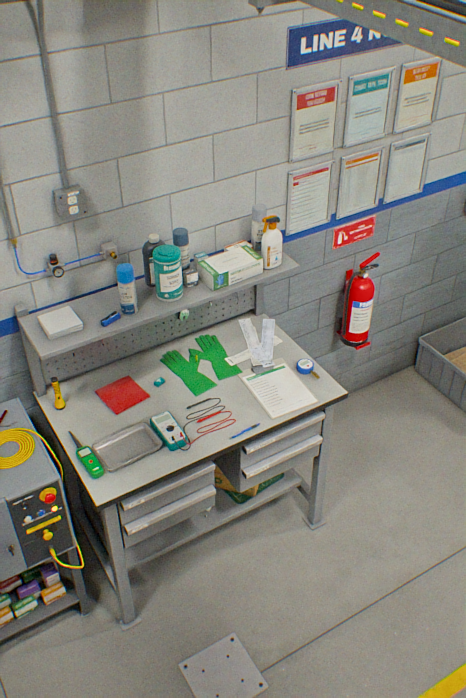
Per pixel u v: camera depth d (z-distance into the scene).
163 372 3.142
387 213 3.633
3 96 2.330
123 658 3.077
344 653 3.094
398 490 3.778
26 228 2.627
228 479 3.175
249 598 3.295
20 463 2.657
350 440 4.052
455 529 3.588
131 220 2.848
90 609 3.246
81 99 2.472
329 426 3.183
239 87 2.777
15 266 2.687
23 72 2.322
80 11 2.312
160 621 3.208
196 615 3.230
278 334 3.347
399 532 3.574
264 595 3.307
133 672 3.030
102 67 2.450
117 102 2.547
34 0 2.222
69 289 2.870
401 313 4.175
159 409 2.965
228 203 3.059
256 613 3.238
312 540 3.538
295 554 3.476
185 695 2.956
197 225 3.035
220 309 3.323
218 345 3.278
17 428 2.780
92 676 3.017
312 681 3.001
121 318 2.749
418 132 3.433
